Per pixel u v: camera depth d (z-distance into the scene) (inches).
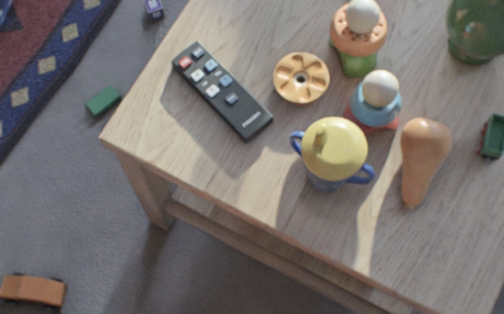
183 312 54.09
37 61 61.28
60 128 59.47
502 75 41.50
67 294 54.65
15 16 63.01
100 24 62.45
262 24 42.84
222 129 40.48
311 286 49.87
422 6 43.17
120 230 56.37
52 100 60.38
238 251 55.70
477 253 37.86
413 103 40.93
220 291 54.62
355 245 38.07
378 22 38.23
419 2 43.27
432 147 37.41
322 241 38.16
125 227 56.45
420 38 42.40
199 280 54.93
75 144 58.96
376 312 48.70
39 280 53.07
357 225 38.45
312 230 38.38
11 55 61.64
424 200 38.91
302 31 42.64
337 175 35.09
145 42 62.24
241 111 40.08
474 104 40.87
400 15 42.96
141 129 40.53
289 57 41.07
